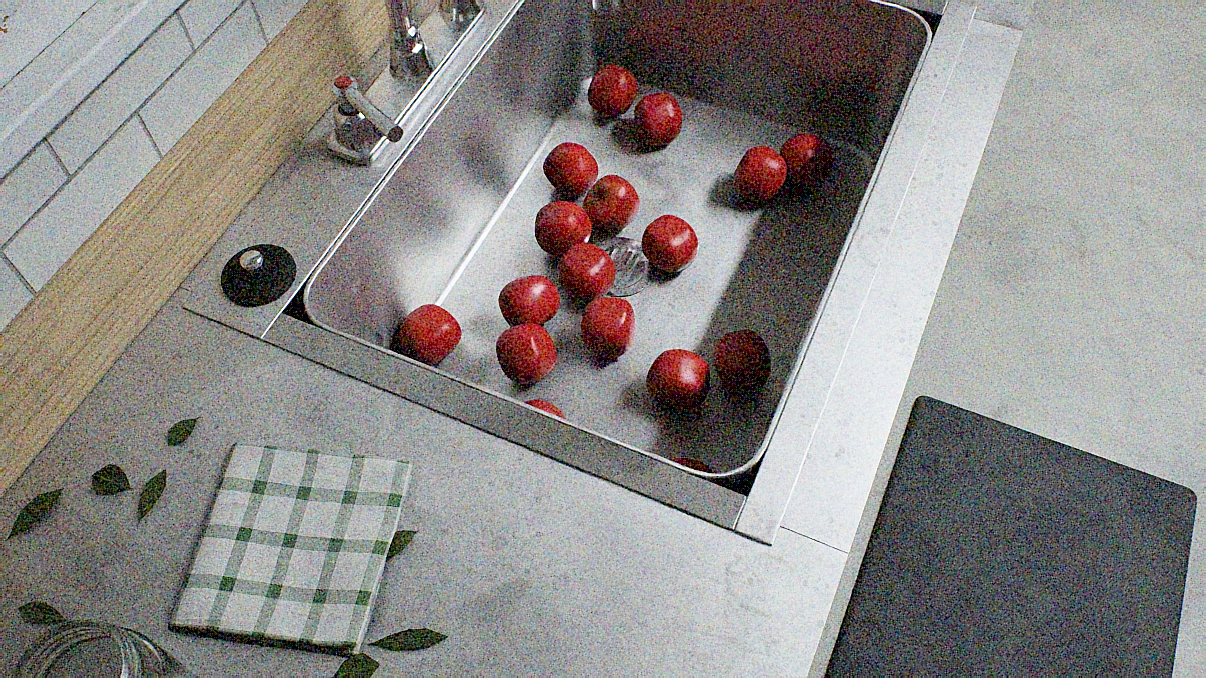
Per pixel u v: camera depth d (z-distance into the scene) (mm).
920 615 1603
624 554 731
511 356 1005
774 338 1067
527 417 793
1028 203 2084
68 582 731
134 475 778
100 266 782
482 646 697
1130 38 2355
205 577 717
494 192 1155
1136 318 1919
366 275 955
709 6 1155
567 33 1205
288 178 942
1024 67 2310
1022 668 1553
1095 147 2167
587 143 1232
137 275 824
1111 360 1869
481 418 794
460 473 771
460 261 1129
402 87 986
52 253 751
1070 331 1907
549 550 735
